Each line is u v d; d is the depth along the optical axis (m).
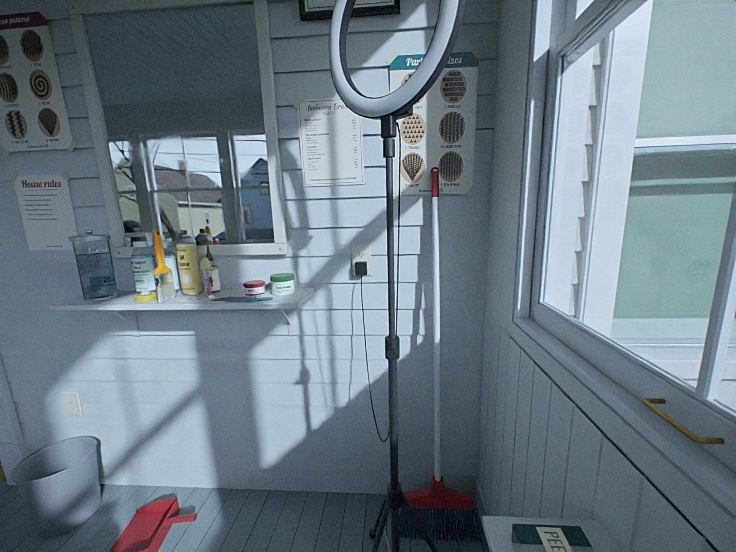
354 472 1.342
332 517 1.244
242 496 1.350
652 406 0.426
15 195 1.198
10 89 1.116
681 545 0.368
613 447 0.481
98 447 1.407
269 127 1.059
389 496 0.830
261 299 1.015
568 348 0.670
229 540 1.166
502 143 0.958
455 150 1.054
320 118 1.064
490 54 0.993
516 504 0.876
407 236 1.128
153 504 1.283
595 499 0.531
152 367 1.305
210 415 1.330
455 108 1.029
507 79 0.909
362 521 1.224
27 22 1.068
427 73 0.572
